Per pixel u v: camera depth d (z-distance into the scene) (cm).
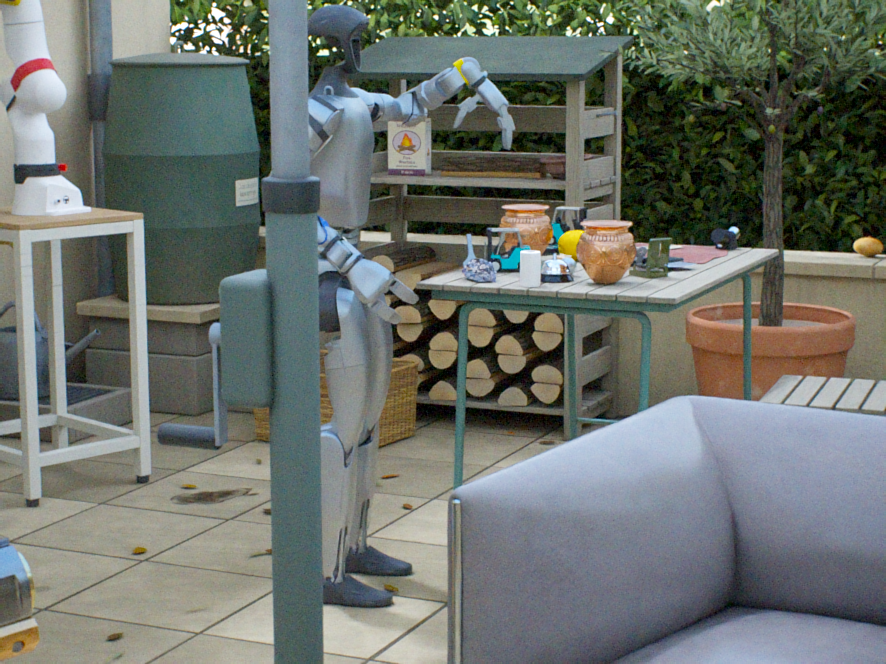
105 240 644.9
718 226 629.1
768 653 225.5
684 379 593.1
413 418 572.2
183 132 597.3
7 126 602.3
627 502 236.6
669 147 637.9
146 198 601.0
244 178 611.9
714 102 618.2
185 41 698.6
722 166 627.4
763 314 534.3
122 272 614.6
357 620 396.2
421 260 603.9
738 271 421.2
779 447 256.9
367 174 403.8
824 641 230.0
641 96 634.4
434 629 390.1
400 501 495.6
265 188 202.7
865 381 419.7
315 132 386.0
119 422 590.3
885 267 557.6
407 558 442.1
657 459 247.6
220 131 602.4
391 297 589.9
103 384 619.4
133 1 665.2
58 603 409.3
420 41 606.3
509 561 220.4
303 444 206.7
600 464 238.7
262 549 450.5
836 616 248.6
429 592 415.6
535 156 598.5
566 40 586.2
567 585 225.6
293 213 202.3
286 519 208.0
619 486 237.4
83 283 647.4
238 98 609.6
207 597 412.7
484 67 561.6
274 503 208.8
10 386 581.3
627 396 602.2
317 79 695.2
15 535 464.1
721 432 263.8
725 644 229.2
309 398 206.3
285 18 199.6
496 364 583.7
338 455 400.3
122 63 601.5
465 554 218.6
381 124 605.6
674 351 593.1
